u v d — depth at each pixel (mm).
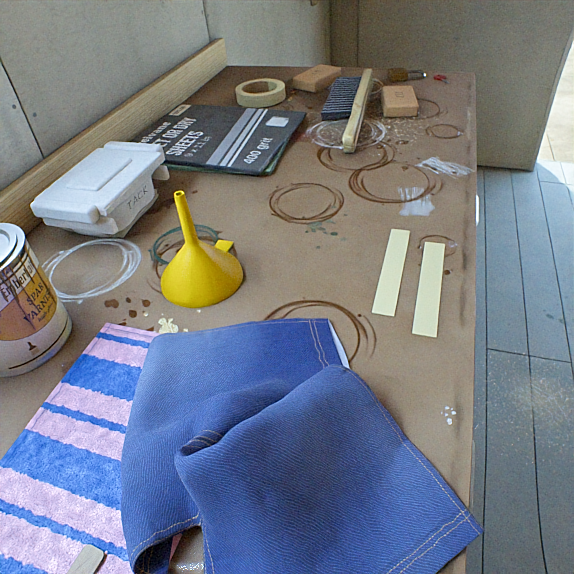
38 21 642
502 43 2025
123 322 511
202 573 315
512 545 1084
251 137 807
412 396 411
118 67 825
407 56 2199
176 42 989
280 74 1106
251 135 814
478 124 2310
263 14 1416
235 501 301
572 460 1226
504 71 2101
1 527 345
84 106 761
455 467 358
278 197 684
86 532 338
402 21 2099
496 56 2070
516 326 1605
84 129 770
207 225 643
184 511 339
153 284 556
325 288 526
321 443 342
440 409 398
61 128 720
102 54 778
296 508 313
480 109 2257
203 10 1072
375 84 1005
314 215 640
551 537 1090
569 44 1949
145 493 339
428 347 450
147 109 896
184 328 496
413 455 366
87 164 668
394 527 326
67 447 395
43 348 468
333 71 1020
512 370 1469
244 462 302
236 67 1177
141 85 899
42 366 472
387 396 413
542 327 1591
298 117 857
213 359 447
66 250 624
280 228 623
